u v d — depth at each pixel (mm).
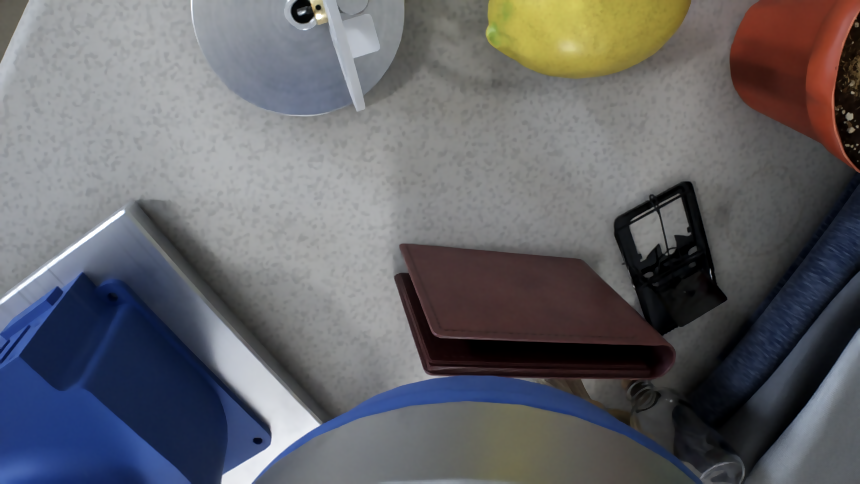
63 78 249
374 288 324
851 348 314
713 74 316
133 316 270
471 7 276
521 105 300
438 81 287
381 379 348
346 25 253
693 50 308
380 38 258
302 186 293
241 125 275
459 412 64
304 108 263
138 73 256
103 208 276
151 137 268
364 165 296
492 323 246
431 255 306
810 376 342
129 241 268
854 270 337
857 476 362
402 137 294
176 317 288
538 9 225
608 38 227
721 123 329
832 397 317
